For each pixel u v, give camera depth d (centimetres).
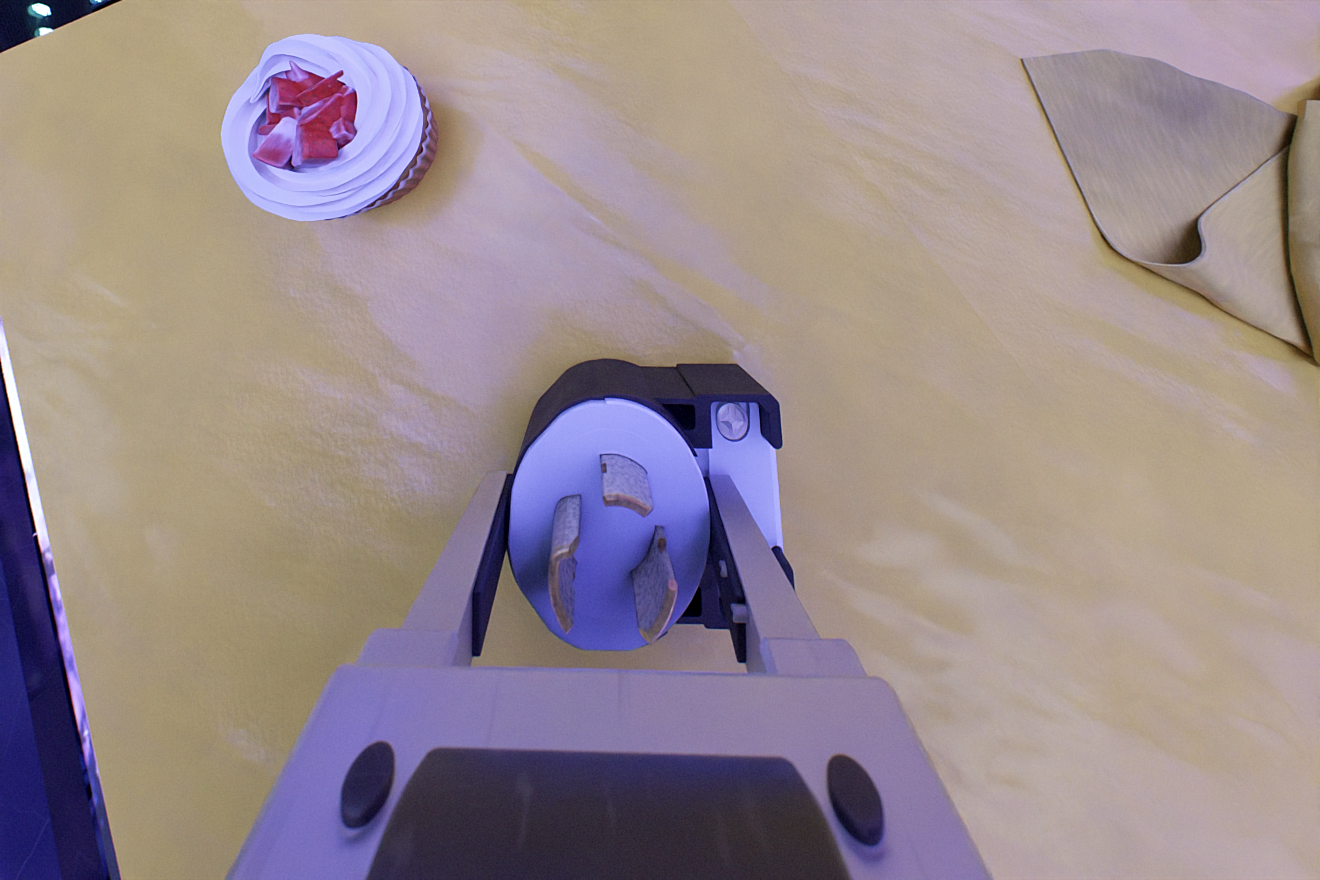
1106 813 12.2
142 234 16.0
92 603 12.9
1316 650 13.4
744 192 17.1
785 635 7.9
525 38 18.9
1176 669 13.2
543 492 10.9
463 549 9.6
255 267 15.8
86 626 12.8
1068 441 14.9
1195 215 17.2
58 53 18.0
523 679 6.0
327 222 16.4
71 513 13.6
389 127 13.3
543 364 15.1
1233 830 12.2
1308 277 15.9
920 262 16.5
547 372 15.1
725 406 12.7
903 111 18.3
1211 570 13.9
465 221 16.5
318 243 16.1
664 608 8.9
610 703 5.8
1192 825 12.2
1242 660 13.3
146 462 14.0
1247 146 17.9
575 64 18.6
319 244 16.1
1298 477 14.8
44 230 16.0
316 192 12.7
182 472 13.9
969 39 19.5
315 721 5.6
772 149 17.7
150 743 12.1
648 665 12.9
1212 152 18.0
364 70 13.4
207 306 15.4
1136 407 15.3
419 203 16.7
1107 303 16.3
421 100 14.9
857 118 18.2
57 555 13.2
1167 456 14.9
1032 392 15.3
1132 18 20.0
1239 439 15.1
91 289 15.5
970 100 18.6
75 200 16.3
